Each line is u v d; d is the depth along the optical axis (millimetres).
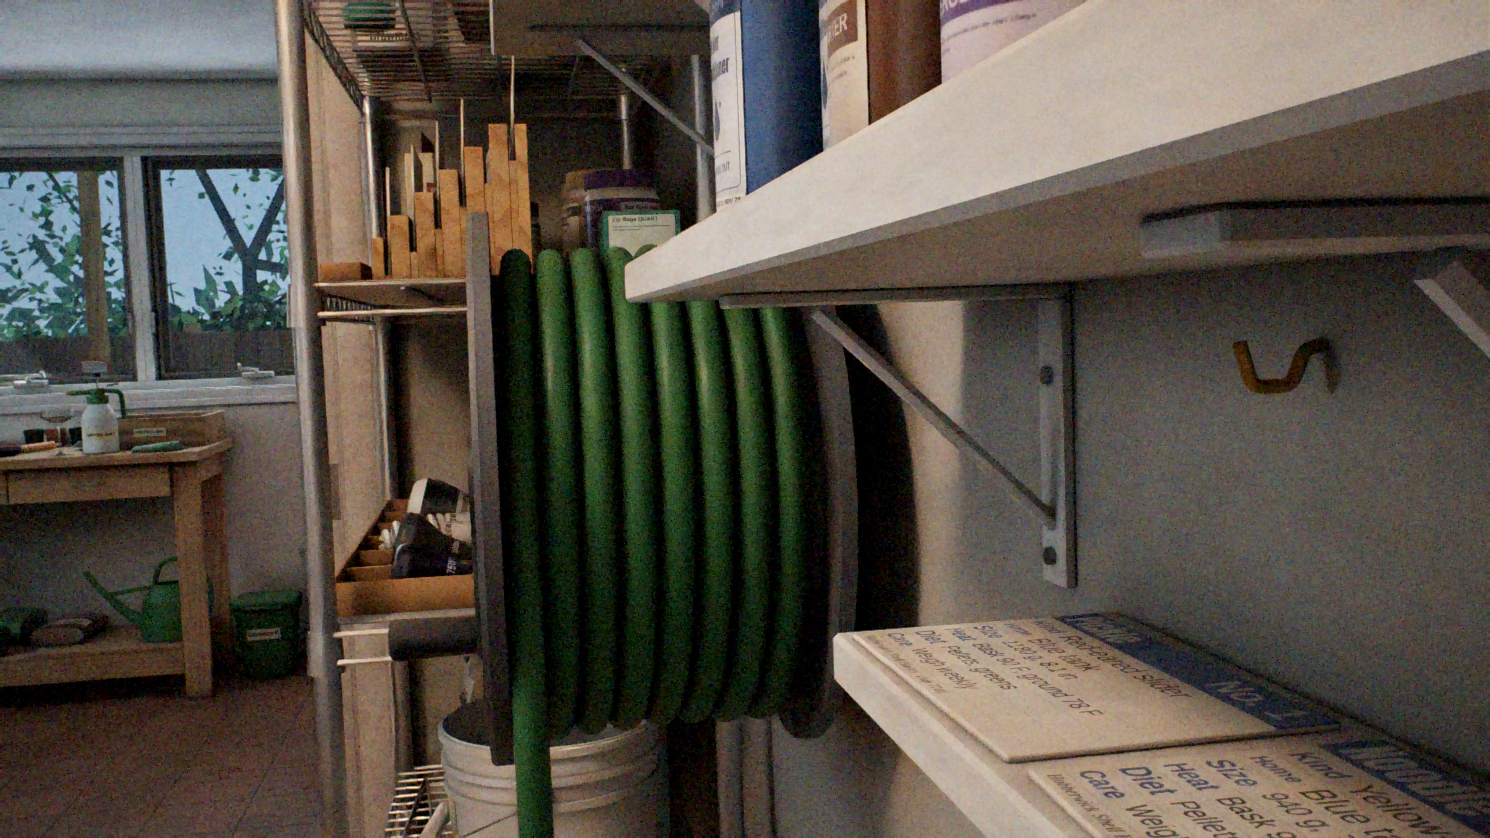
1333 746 358
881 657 471
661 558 812
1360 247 181
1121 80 132
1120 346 527
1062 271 421
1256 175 137
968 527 712
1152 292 499
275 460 5291
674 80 1769
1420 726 362
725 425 801
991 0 288
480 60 1991
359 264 1286
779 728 1261
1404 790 324
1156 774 341
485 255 815
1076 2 280
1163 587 501
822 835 1099
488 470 747
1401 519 365
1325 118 102
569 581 787
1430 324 350
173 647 4749
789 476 803
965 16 295
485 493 746
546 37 1068
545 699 787
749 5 584
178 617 4797
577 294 843
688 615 809
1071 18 143
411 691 2030
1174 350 485
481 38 1581
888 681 449
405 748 1980
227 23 4274
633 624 805
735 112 594
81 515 5179
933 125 189
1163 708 397
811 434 825
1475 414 336
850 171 234
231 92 5179
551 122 2014
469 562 1398
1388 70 93
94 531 5191
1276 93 106
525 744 782
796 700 934
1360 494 383
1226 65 113
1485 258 330
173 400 5195
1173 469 490
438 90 1891
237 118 5189
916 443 796
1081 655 462
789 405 809
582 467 792
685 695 890
